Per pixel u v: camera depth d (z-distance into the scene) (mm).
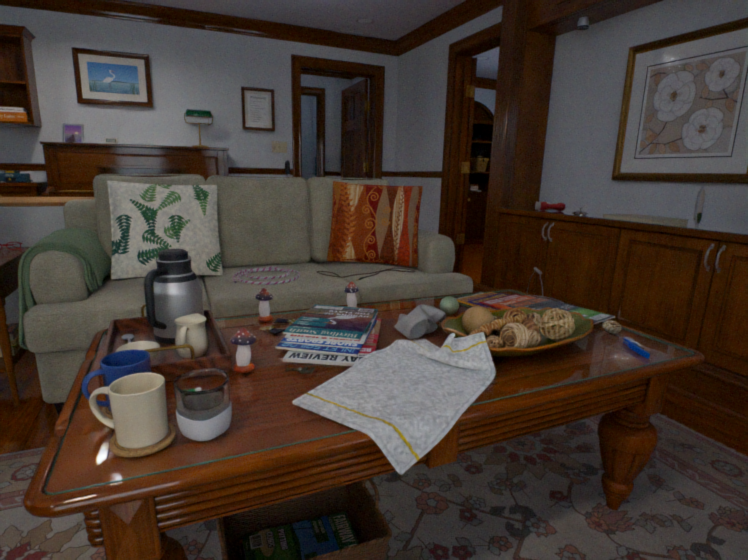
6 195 3507
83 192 3586
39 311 1551
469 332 1147
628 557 1132
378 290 2034
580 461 1530
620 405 1121
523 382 976
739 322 1834
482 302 1537
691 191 2299
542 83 3047
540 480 1430
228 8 3988
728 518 1267
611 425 1231
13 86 3647
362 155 5343
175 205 2023
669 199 2408
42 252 1679
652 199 2495
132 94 4064
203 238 2069
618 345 1218
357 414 811
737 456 1564
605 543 1177
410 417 800
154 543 697
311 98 7942
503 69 2987
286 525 1186
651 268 2171
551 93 3088
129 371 767
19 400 1857
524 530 1221
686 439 1669
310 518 1233
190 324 1013
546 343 1158
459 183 4350
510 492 1372
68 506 582
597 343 1230
